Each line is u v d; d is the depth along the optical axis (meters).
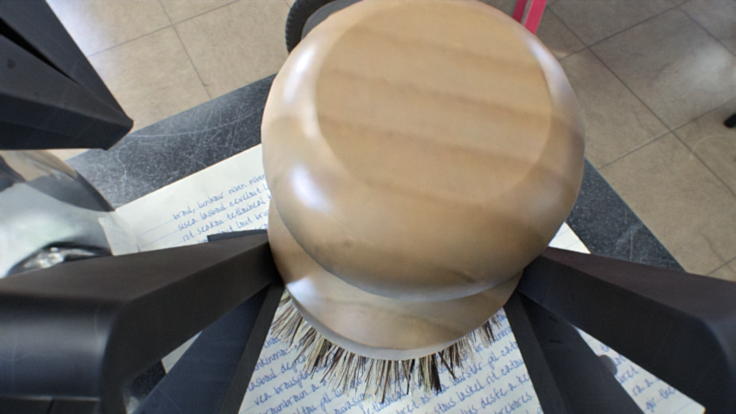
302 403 0.276
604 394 0.095
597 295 0.081
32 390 0.056
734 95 1.291
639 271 0.086
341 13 0.080
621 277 0.081
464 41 0.076
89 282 0.067
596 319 0.082
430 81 0.073
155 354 0.067
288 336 0.147
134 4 1.479
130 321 0.061
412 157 0.069
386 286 0.073
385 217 0.067
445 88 0.073
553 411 0.098
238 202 0.332
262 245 0.108
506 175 0.069
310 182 0.070
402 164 0.069
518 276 0.110
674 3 1.439
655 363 0.067
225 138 0.355
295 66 0.076
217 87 1.335
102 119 0.089
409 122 0.071
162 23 1.443
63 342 0.056
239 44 1.401
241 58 1.379
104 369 0.056
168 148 0.352
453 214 0.067
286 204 0.074
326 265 0.076
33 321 0.057
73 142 0.095
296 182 0.071
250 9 1.460
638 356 0.071
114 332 0.058
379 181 0.068
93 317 0.058
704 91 1.299
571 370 0.099
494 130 0.071
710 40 1.375
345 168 0.068
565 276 0.092
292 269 0.107
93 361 0.056
